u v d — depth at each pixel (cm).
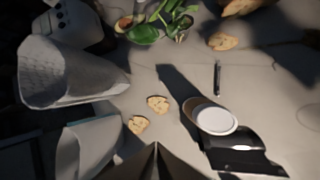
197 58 21.5
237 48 19.5
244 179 16.9
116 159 24.3
